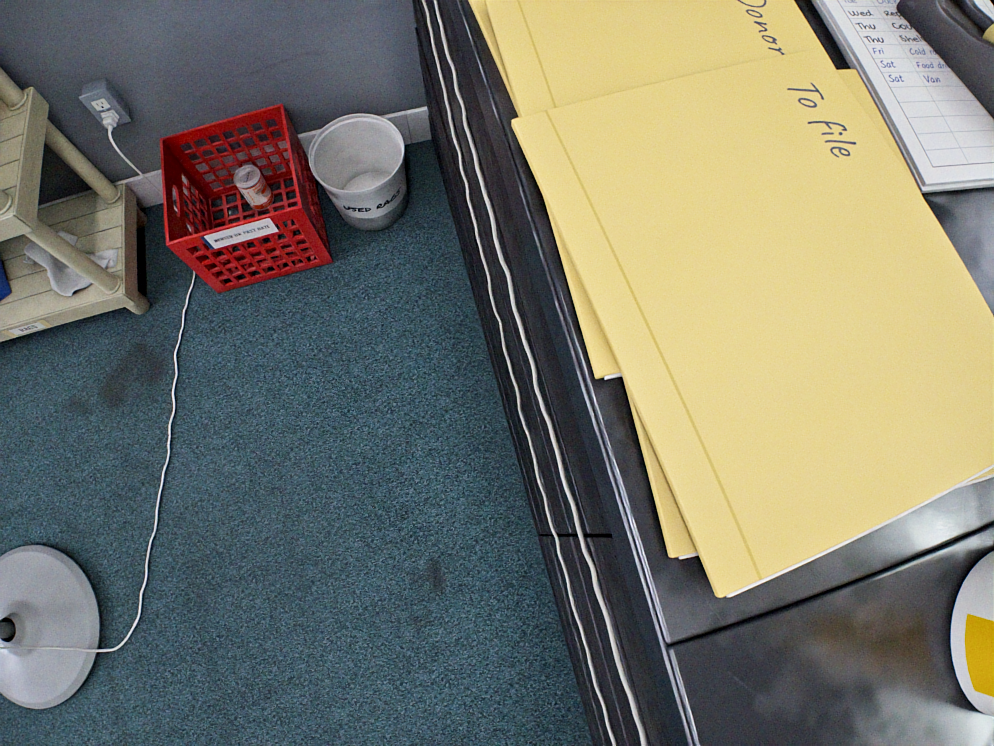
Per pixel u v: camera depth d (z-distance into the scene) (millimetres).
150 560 1290
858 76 374
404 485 1348
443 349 1454
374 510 1330
